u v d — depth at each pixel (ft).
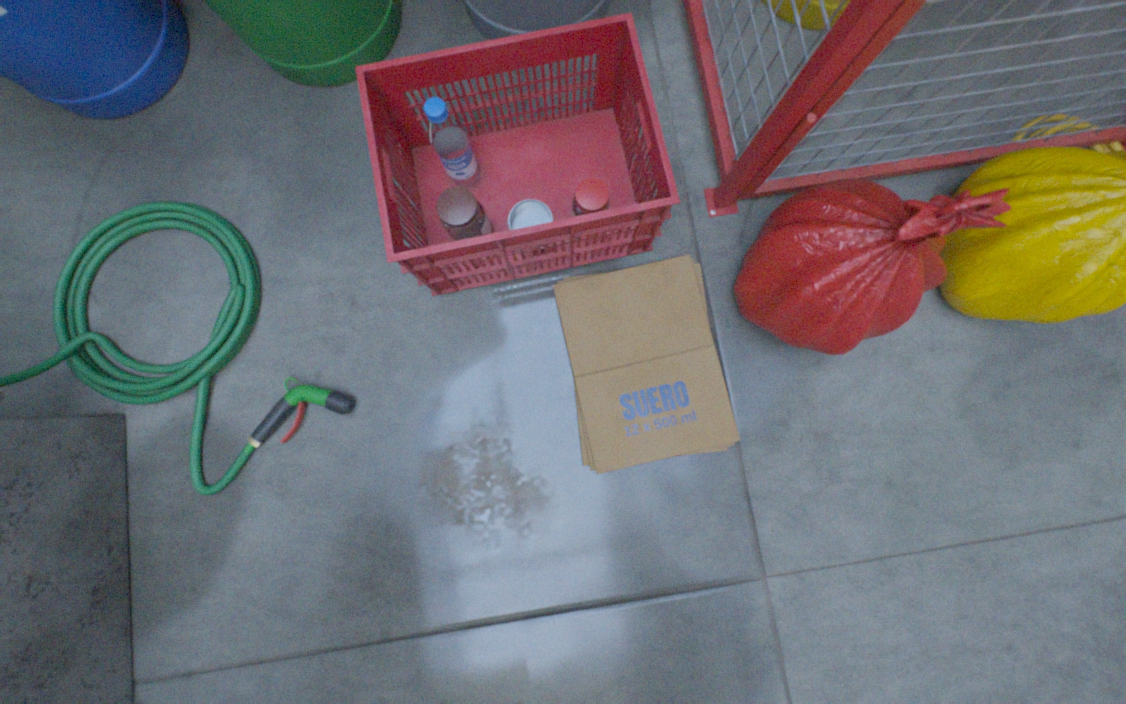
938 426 2.949
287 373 3.015
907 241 2.101
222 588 2.842
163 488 2.922
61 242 3.140
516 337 3.039
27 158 3.222
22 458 2.386
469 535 2.876
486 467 2.927
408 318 3.059
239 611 2.824
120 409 2.989
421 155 3.152
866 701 2.743
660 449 2.835
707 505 2.893
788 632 2.795
